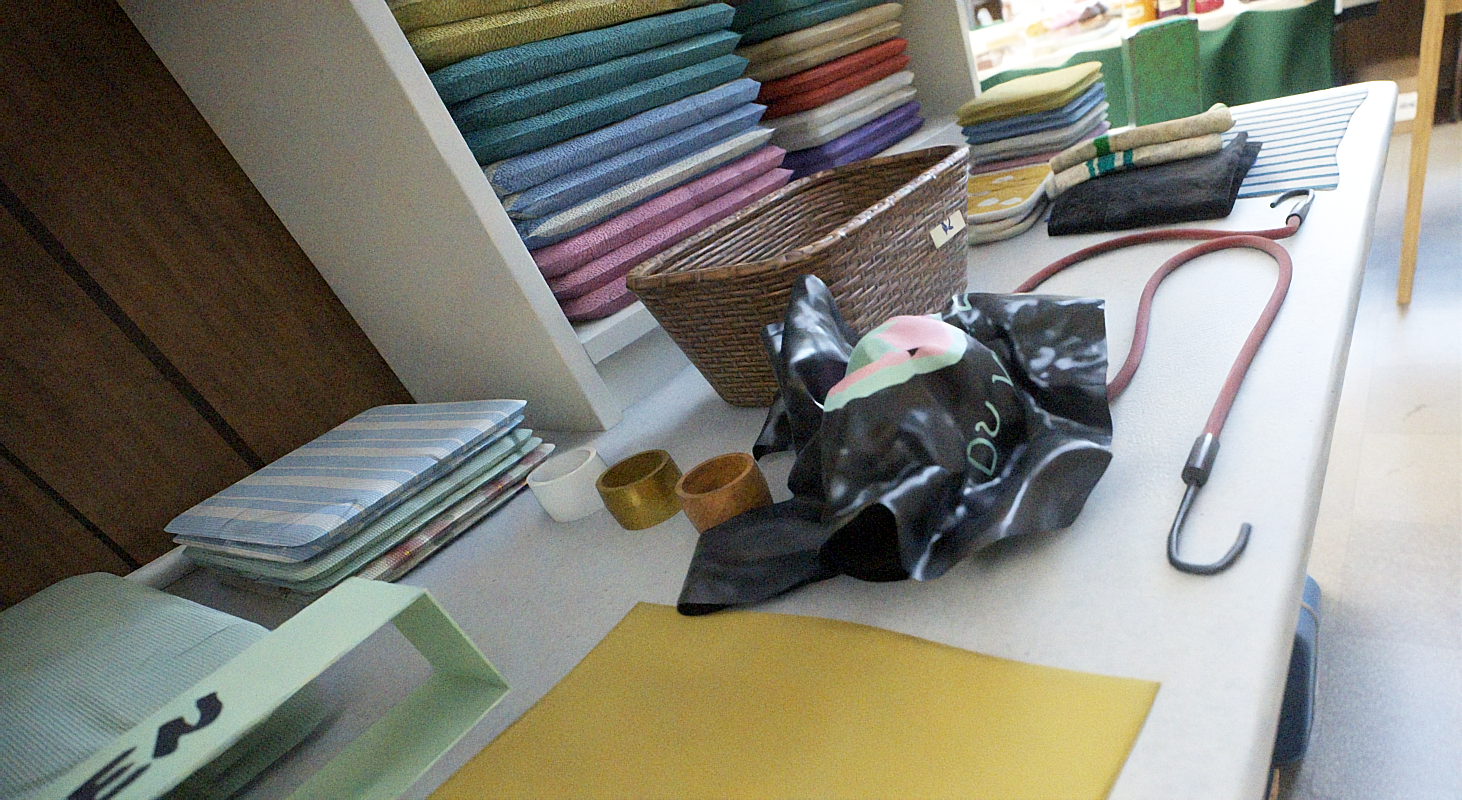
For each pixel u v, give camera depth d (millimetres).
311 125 504
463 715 341
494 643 385
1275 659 257
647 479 429
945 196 557
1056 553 329
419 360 638
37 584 514
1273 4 1692
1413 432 1551
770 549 369
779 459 471
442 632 336
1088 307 391
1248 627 268
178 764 256
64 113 506
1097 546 325
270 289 605
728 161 705
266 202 599
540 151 553
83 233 518
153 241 547
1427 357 1761
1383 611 1206
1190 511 328
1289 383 392
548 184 560
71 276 515
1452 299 1948
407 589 317
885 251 501
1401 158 2921
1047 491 314
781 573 356
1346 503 1431
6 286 491
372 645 414
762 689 306
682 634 349
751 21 784
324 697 384
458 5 491
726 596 350
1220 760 230
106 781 258
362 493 453
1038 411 405
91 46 513
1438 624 1159
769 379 510
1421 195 1831
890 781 254
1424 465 1461
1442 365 1719
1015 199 742
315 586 435
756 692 305
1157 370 439
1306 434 352
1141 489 350
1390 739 1029
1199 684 254
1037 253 670
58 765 296
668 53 632
